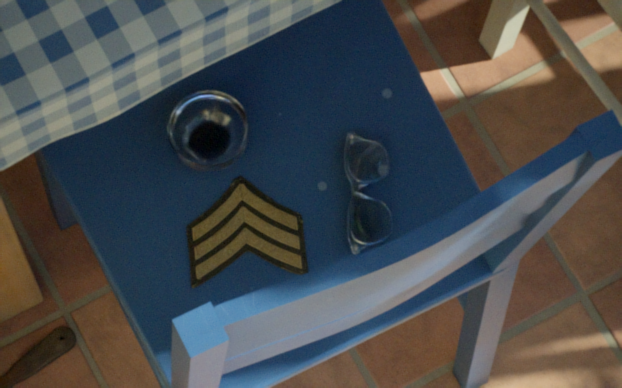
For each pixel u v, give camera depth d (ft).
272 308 4.839
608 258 8.141
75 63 5.719
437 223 4.916
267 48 6.814
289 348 5.767
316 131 6.716
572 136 4.996
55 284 8.079
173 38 5.766
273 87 6.767
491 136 8.316
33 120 5.835
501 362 7.996
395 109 6.746
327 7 6.868
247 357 5.672
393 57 6.809
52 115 5.882
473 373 7.701
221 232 6.584
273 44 6.820
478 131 8.325
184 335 4.813
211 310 4.831
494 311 7.019
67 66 5.716
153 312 6.500
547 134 8.321
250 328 4.951
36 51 5.746
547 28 7.758
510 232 5.871
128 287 6.527
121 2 5.802
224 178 6.657
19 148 5.985
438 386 7.960
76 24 5.778
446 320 8.046
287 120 6.728
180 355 5.115
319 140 6.706
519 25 8.176
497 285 6.732
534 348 8.017
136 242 6.579
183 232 6.592
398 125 6.727
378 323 6.498
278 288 4.855
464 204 4.933
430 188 6.654
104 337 8.007
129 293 6.521
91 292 8.071
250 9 5.920
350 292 4.984
